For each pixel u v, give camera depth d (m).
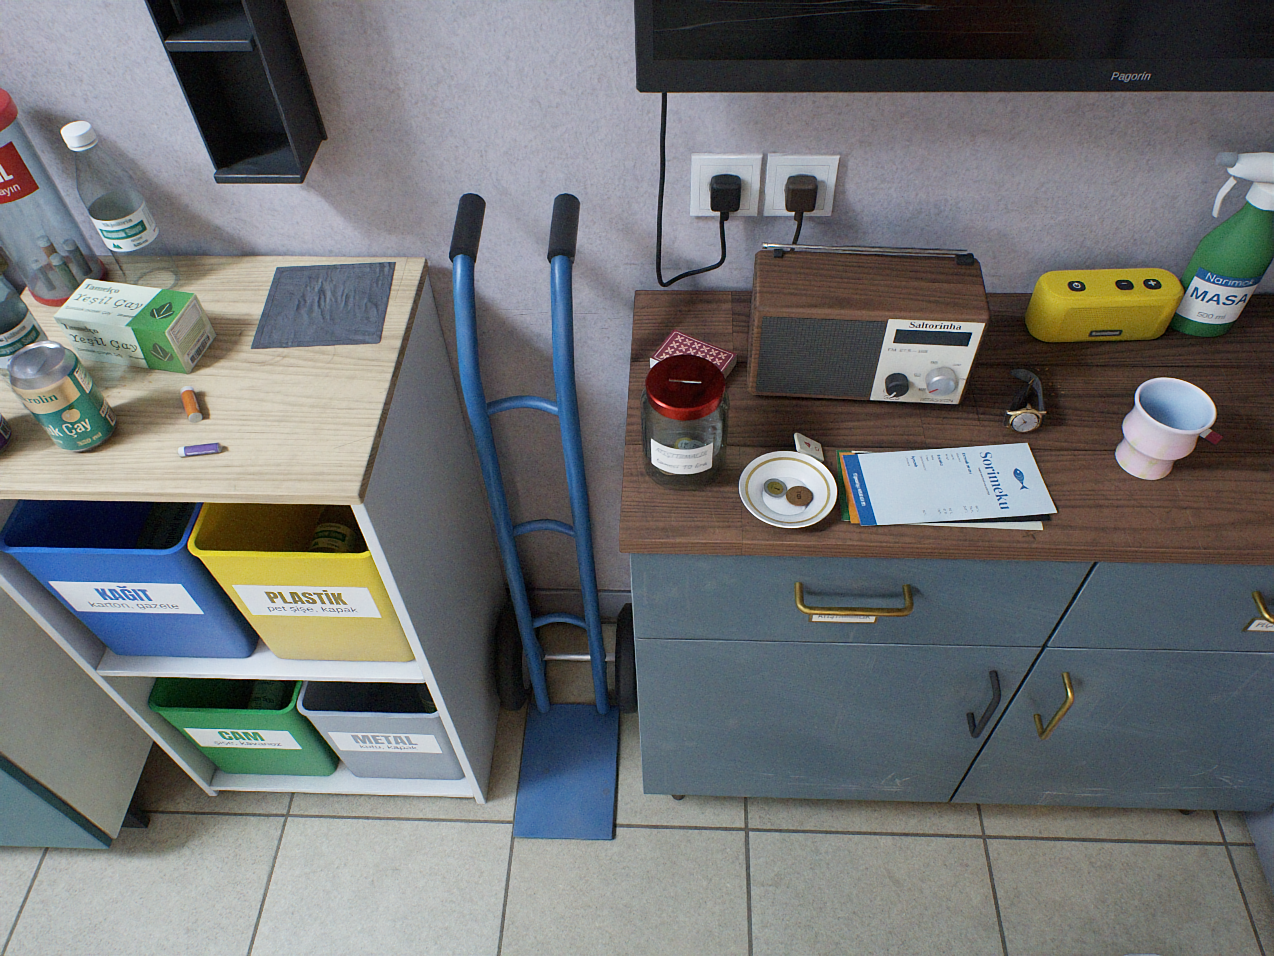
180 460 1.030
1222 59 0.940
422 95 1.085
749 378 1.111
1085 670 1.199
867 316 1.018
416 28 1.025
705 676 1.250
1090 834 1.640
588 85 1.068
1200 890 1.579
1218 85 0.960
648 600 1.110
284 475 1.013
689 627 1.154
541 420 1.502
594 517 1.695
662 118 1.033
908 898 1.581
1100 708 1.278
